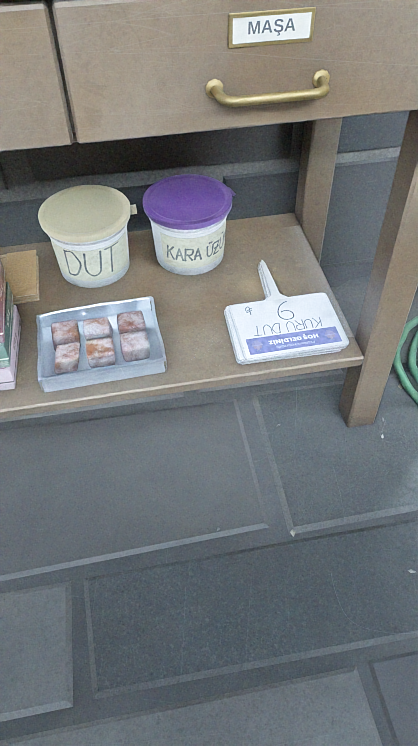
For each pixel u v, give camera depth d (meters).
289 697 0.839
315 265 1.155
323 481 1.069
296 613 0.915
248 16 0.551
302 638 0.891
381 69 0.613
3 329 0.879
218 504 1.041
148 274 1.143
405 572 0.956
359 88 0.623
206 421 1.159
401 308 0.916
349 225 1.369
